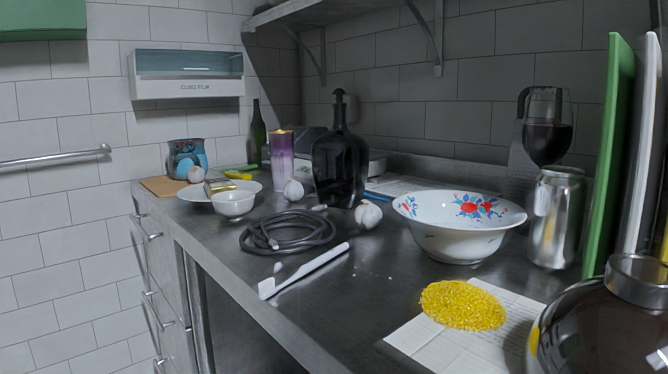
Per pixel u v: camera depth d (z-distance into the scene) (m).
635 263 0.229
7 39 0.791
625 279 0.212
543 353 0.242
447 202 0.566
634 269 0.220
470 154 0.905
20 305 0.927
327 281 0.438
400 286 0.421
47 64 0.893
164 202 0.823
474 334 0.326
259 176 1.091
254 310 0.430
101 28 0.967
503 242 0.537
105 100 1.009
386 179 0.942
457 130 0.924
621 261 0.234
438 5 0.903
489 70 0.829
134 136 1.079
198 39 1.160
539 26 0.719
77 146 0.978
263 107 1.360
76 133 0.971
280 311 0.378
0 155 0.850
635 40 0.574
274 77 1.371
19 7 0.718
